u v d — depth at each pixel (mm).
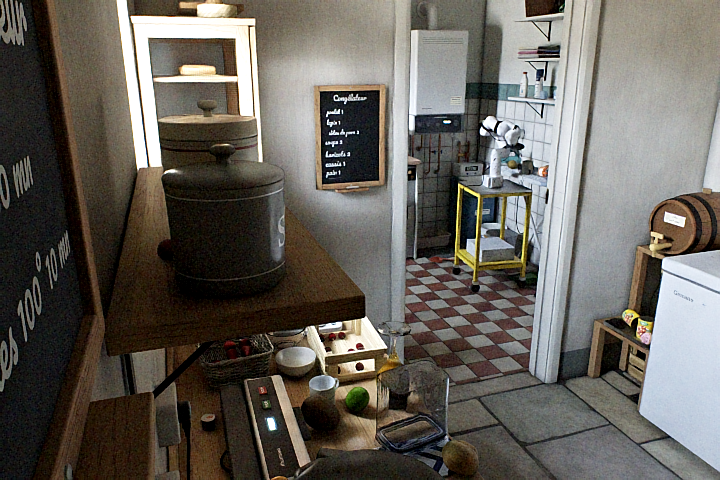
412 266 4877
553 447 2569
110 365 489
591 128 2708
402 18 2242
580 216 2840
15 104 222
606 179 2826
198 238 478
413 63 4804
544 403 2905
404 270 2584
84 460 235
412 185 4863
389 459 920
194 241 480
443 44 4792
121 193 756
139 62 1584
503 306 4065
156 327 452
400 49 2275
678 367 2495
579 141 2687
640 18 2620
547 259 2946
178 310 475
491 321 3829
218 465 1170
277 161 2260
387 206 2475
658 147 2875
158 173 1077
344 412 1347
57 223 276
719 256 2518
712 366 2331
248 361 1432
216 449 1219
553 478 2382
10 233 198
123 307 481
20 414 187
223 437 1258
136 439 248
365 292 2564
